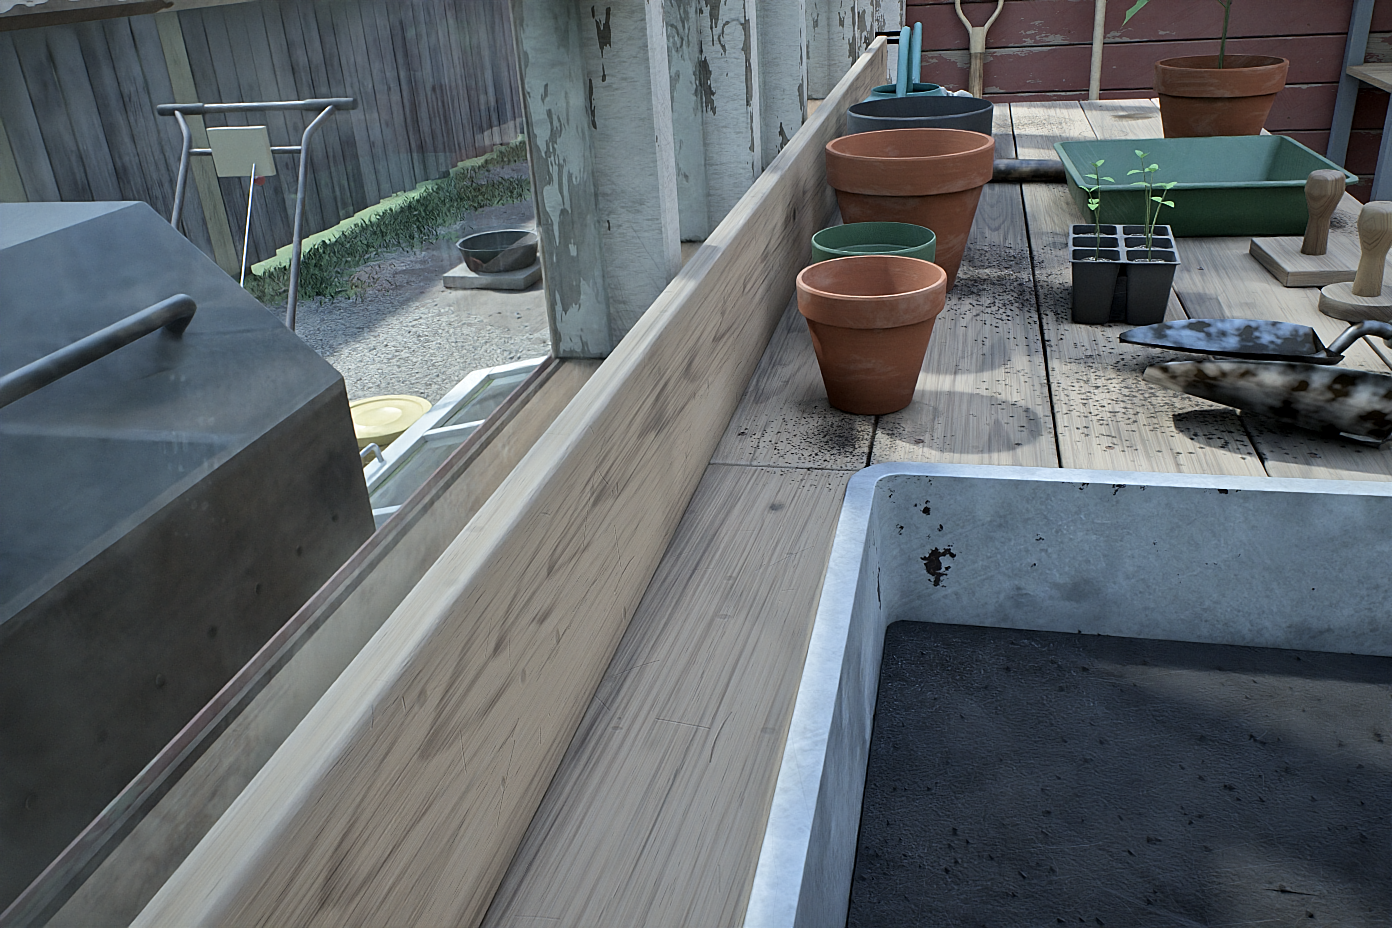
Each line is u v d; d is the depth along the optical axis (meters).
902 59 1.280
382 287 4.498
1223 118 1.376
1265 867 0.551
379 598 0.533
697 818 0.457
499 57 7.172
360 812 0.323
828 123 1.303
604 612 0.542
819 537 0.660
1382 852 0.554
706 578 0.626
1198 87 1.363
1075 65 3.141
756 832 0.448
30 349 0.780
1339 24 2.954
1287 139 1.325
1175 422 0.774
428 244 5.155
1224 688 0.677
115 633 0.732
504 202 5.890
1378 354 0.872
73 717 0.700
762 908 0.410
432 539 0.583
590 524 0.516
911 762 0.634
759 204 0.898
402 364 3.672
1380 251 0.920
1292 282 1.019
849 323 0.767
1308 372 0.693
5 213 0.945
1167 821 0.582
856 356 0.786
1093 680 0.691
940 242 1.020
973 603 0.748
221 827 0.285
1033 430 0.777
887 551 0.742
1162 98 1.424
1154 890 0.539
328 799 0.306
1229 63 1.463
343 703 0.329
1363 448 0.721
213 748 0.439
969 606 0.750
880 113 1.268
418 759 0.357
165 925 0.257
